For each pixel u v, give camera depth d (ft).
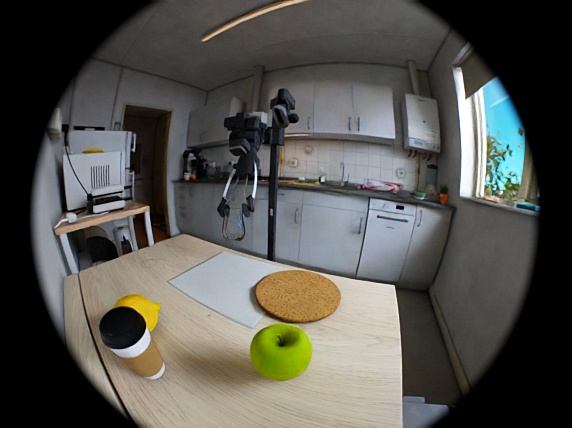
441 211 3.782
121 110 4.261
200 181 7.052
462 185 3.139
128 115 8.482
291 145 7.211
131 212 1.737
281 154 7.331
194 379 0.484
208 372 0.546
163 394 0.353
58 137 0.869
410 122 4.330
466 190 3.095
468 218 2.731
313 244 5.691
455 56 1.939
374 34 3.049
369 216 4.767
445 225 3.774
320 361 0.674
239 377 0.556
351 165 6.412
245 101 7.633
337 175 6.721
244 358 0.676
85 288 0.727
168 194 7.926
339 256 5.410
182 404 0.342
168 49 3.553
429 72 3.721
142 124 10.027
